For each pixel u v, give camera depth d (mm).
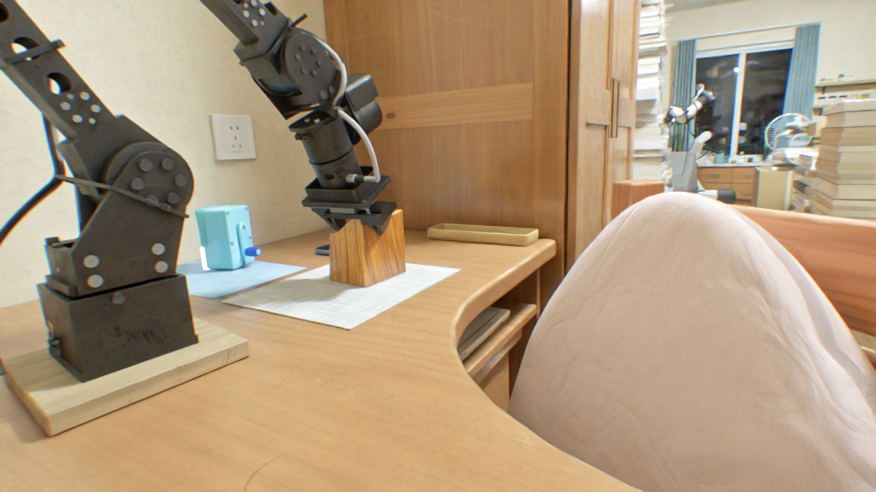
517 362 965
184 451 299
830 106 1093
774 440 280
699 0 5917
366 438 305
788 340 293
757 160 6362
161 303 397
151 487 268
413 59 985
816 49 5722
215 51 856
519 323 832
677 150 6491
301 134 543
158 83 772
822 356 287
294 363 417
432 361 410
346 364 411
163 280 397
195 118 832
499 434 303
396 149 1054
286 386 376
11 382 384
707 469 297
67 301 349
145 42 750
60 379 366
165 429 324
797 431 275
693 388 318
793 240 365
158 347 398
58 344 383
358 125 534
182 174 404
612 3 1048
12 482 277
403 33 984
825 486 263
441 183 1013
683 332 334
